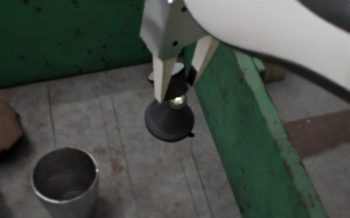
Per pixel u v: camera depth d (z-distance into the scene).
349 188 1.583
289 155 0.644
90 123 1.025
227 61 0.799
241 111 0.776
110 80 1.098
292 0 0.263
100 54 1.077
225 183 0.936
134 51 1.094
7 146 0.918
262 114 0.687
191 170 0.951
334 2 0.253
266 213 0.748
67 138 1.001
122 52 1.088
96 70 1.107
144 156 0.974
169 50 0.517
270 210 0.727
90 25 1.017
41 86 1.084
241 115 0.780
